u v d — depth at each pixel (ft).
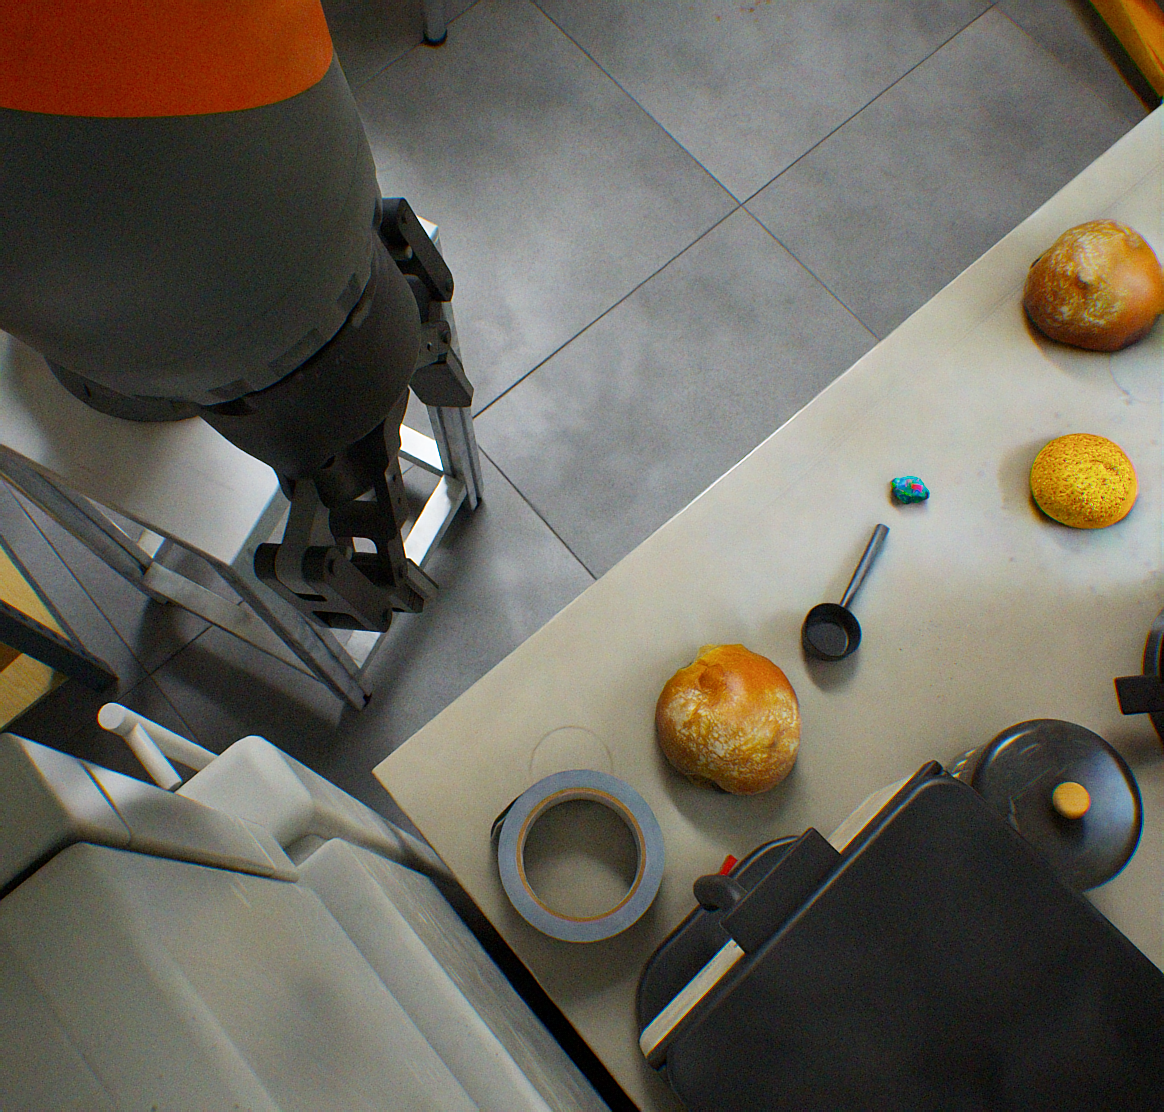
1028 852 1.739
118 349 0.907
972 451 3.062
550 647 2.939
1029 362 3.129
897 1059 1.664
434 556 6.138
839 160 6.751
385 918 1.724
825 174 6.727
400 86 6.950
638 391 6.376
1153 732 2.853
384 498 1.347
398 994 1.695
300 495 1.276
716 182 6.729
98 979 0.862
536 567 6.112
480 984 2.069
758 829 2.807
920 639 2.927
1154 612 2.935
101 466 3.654
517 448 6.298
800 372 6.389
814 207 6.669
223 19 0.711
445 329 1.519
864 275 6.544
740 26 7.018
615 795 2.687
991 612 2.942
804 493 3.039
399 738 5.879
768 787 2.751
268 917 1.281
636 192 6.719
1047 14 6.999
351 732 5.892
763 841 2.799
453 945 2.147
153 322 0.880
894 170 6.726
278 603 4.087
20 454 3.671
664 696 2.790
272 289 0.914
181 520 3.600
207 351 0.933
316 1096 0.953
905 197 6.676
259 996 1.017
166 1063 0.845
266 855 1.556
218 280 0.869
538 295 6.548
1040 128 6.785
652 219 6.668
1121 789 2.469
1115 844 2.438
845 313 6.482
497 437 6.317
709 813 2.819
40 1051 0.849
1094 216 3.246
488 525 6.180
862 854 1.743
